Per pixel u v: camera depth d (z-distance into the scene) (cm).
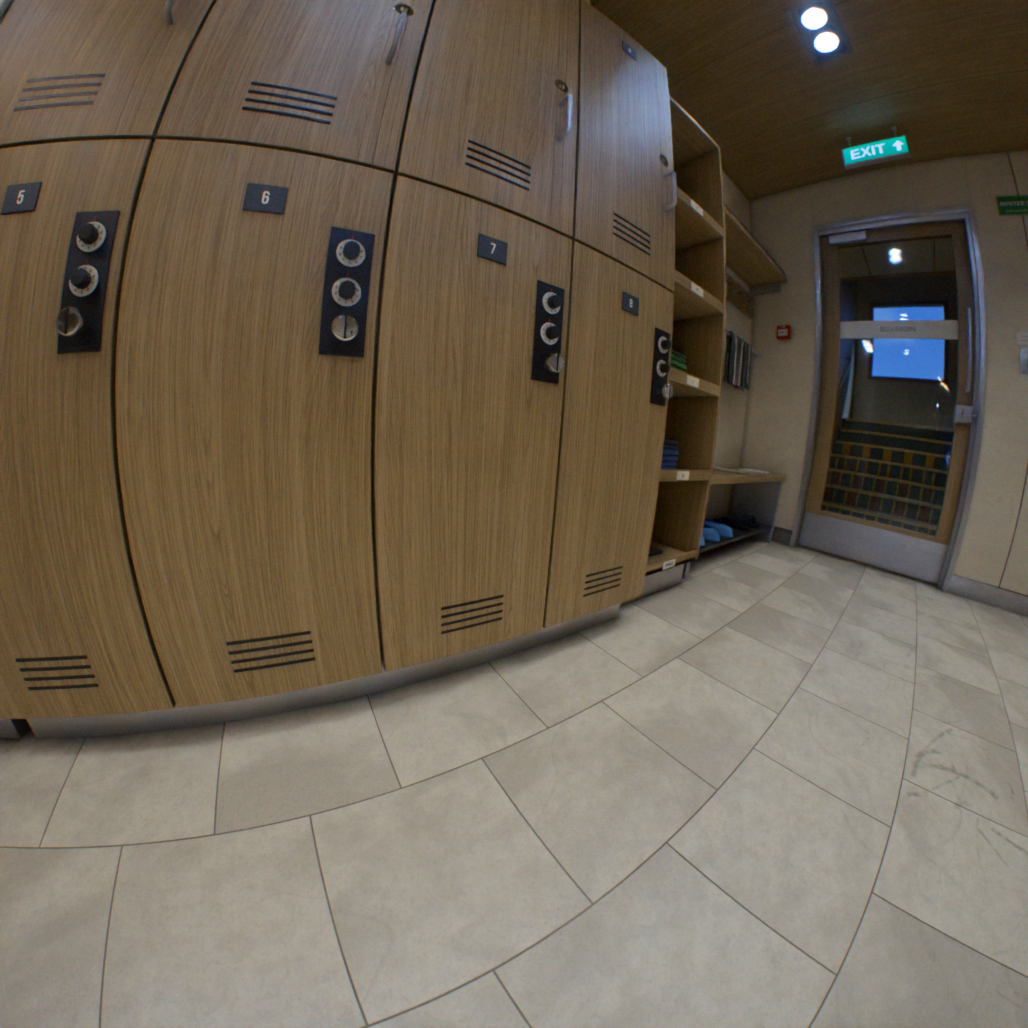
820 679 72.9
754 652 88.2
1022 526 85.8
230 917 21.1
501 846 39.0
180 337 34.6
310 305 43.3
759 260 163.1
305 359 44.8
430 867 34.8
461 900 30.8
